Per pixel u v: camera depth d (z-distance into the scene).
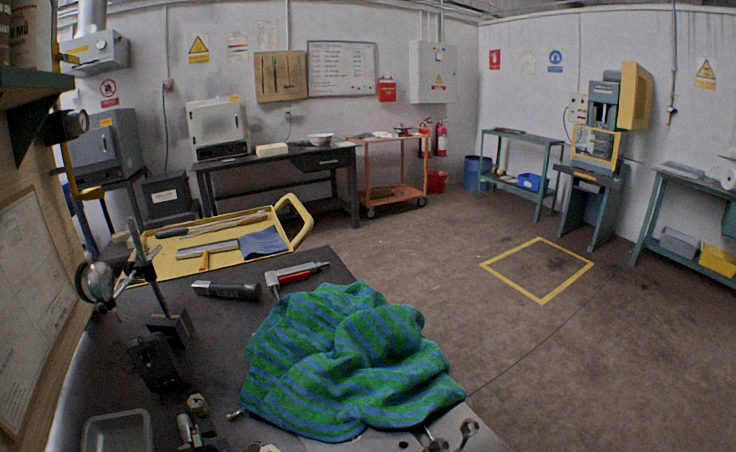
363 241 2.501
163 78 2.022
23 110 0.219
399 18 2.869
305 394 0.276
